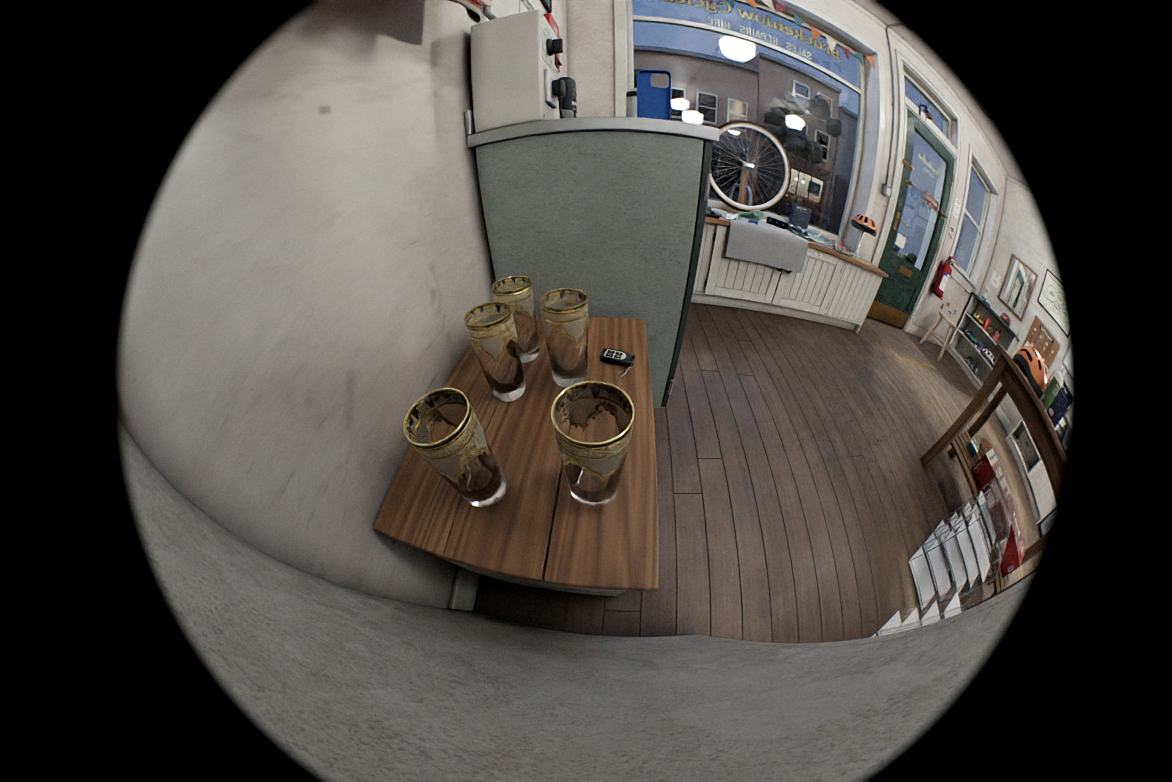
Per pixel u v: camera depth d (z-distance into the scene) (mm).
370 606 167
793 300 1387
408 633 145
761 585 509
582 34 646
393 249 290
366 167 187
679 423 920
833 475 710
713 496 719
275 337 136
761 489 718
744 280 1370
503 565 253
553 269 593
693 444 856
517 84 292
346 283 222
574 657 227
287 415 156
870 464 709
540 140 385
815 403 963
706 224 1196
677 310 638
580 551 269
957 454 428
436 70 192
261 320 116
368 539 254
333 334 216
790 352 1227
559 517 299
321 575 157
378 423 303
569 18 543
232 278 71
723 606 489
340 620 90
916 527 455
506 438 381
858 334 1439
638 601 524
